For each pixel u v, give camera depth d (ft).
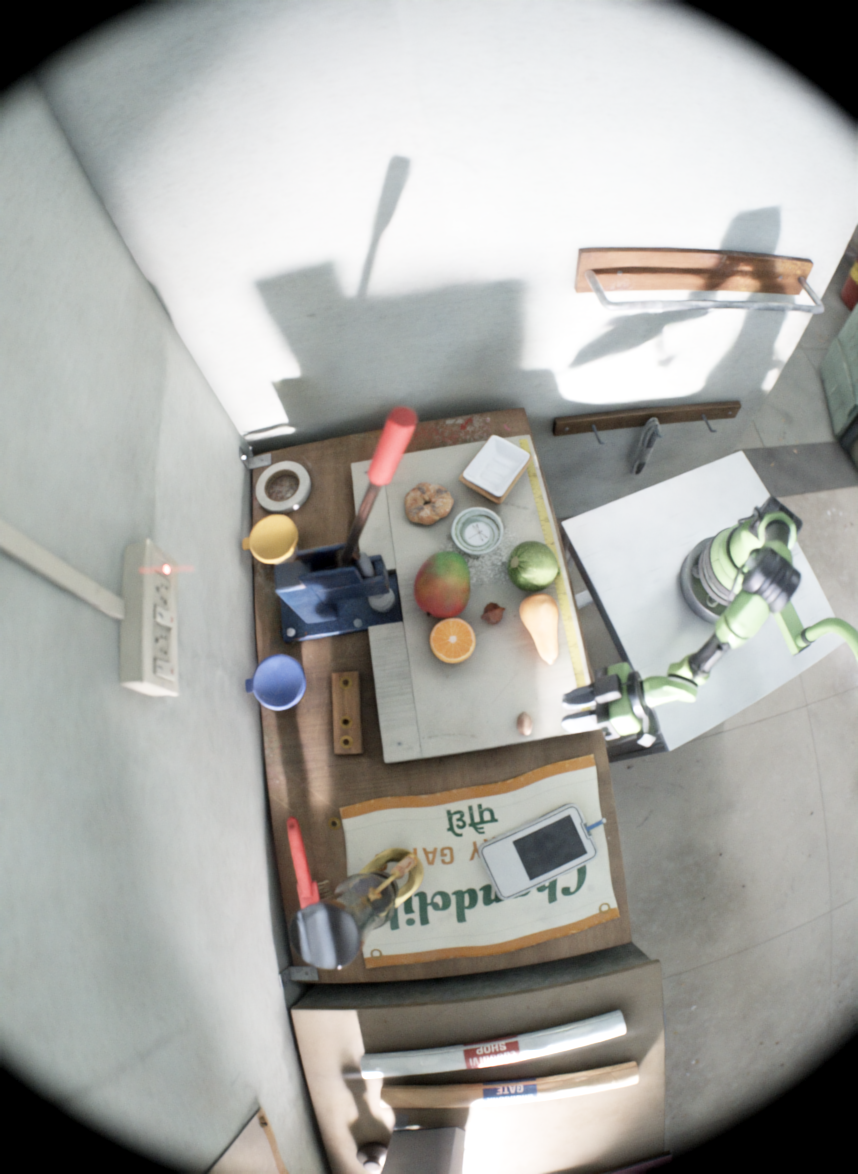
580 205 2.437
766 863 4.738
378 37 1.483
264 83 1.620
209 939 2.085
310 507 3.881
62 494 1.759
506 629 3.314
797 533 2.450
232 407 3.695
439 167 2.191
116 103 1.497
